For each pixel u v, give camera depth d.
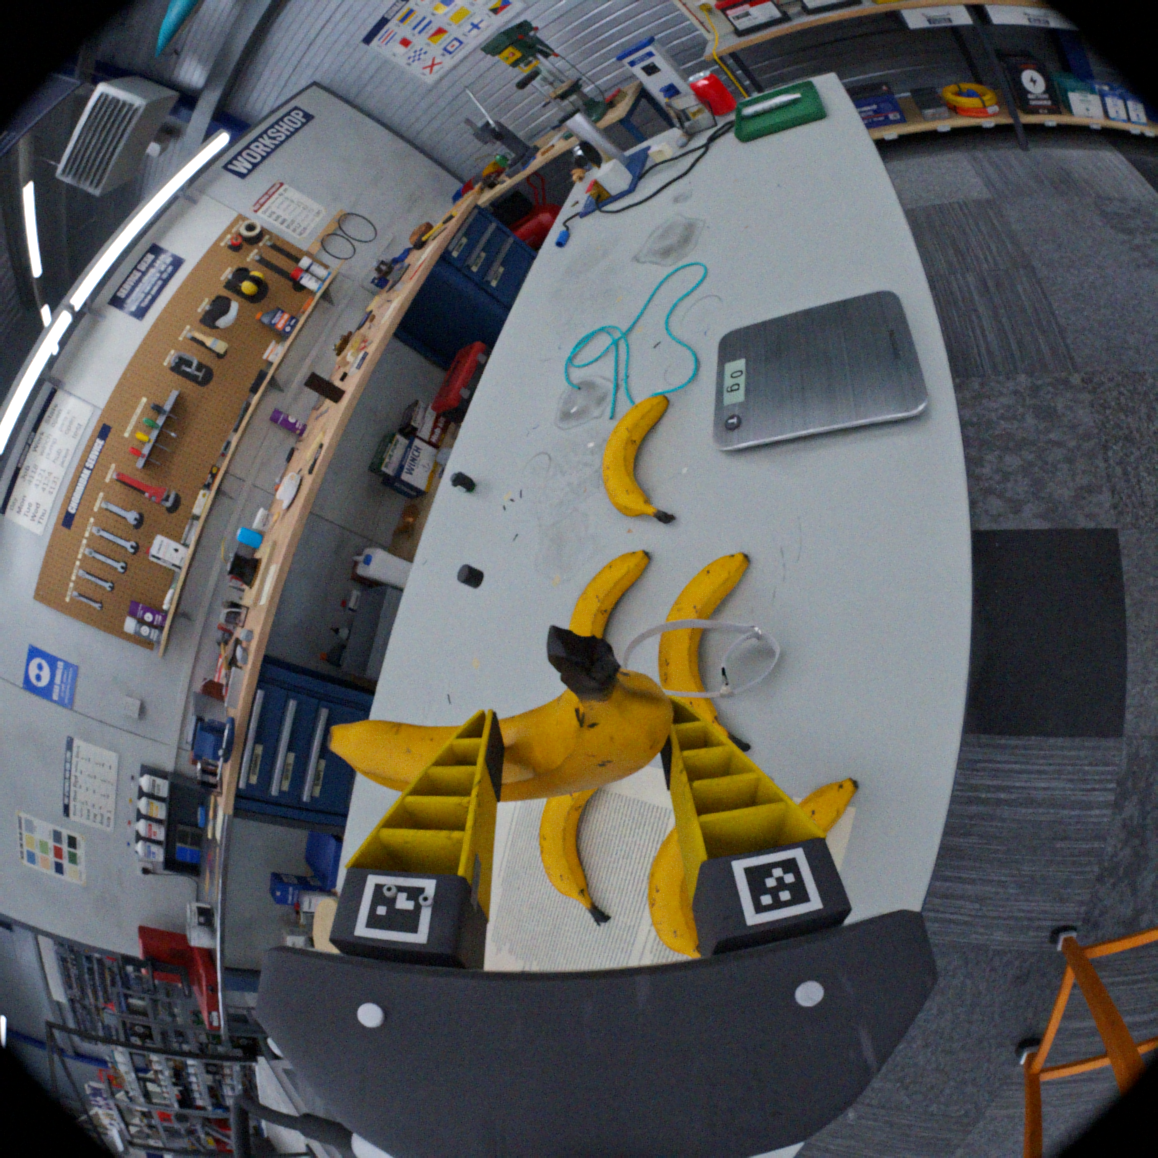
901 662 0.327
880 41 1.115
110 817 1.433
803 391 0.440
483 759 0.148
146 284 1.500
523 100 2.155
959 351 1.166
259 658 1.513
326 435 1.767
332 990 0.072
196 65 1.285
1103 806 0.599
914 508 0.354
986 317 1.112
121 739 1.557
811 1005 0.066
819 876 0.099
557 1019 0.071
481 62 1.852
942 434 0.351
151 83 1.069
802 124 0.613
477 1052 0.064
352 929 0.092
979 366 1.111
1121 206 0.649
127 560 1.619
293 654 2.274
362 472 2.553
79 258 3.068
